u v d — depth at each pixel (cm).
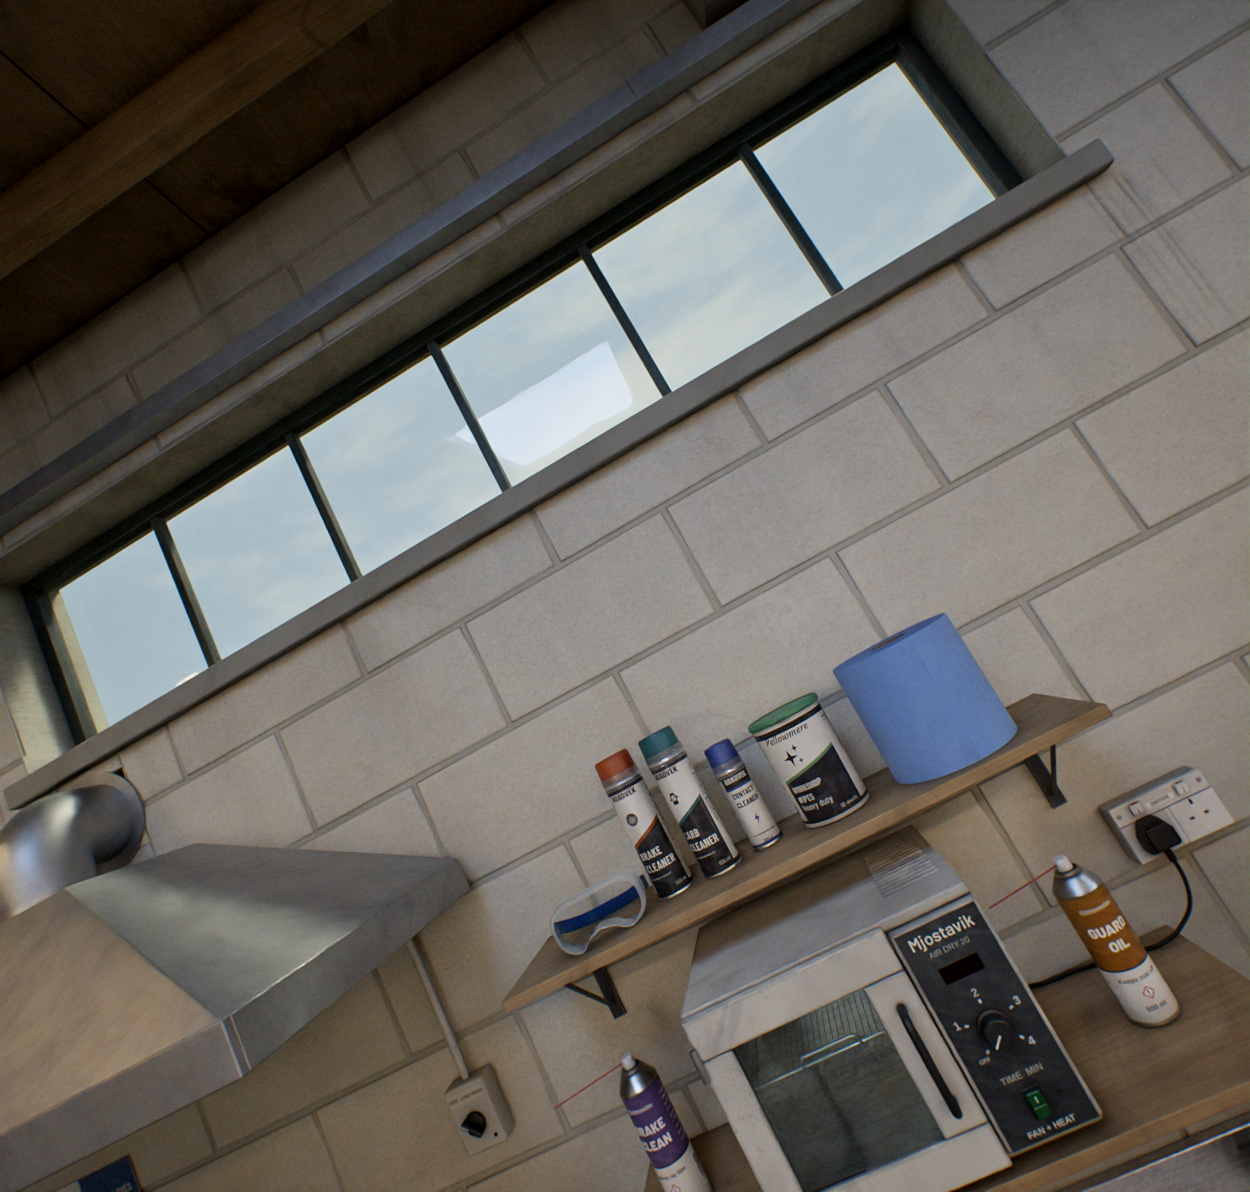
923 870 92.4
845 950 83.8
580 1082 120.1
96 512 157.6
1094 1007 97.0
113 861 141.2
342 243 147.4
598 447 128.4
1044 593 114.3
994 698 97.8
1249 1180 99.0
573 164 139.0
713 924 114.2
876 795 102.9
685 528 126.9
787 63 136.1
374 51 137.7
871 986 82.9
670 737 109.6
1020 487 116.7
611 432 128.2
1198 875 106.3
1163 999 88.3
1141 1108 78.5
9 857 121.7
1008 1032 77.8
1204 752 107.6
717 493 126.5
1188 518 111.5
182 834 139.9
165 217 147.0
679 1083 117.4
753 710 121.2
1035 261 120.1
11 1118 74.1
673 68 131.4
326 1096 128.5
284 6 121.8
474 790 129.3
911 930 82.5
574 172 138.8
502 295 152.3
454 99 145.8
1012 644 114.4
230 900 103.3
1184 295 115.0
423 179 145.2
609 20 140.9
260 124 139.9
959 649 98.4
